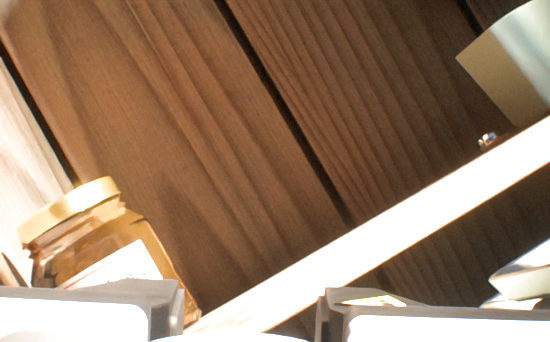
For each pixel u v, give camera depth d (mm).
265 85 967
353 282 934
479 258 943
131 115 938
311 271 748
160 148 937
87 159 933
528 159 763
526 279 607
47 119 934
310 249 935
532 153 764
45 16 942
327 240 937
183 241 930
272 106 945
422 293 938
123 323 148
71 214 784
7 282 734
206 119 941
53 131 934
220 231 933
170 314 206
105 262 776
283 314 744
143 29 946
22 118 933
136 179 933
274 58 950
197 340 122
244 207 936
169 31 947
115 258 778
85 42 942
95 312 148
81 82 938
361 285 935
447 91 956
